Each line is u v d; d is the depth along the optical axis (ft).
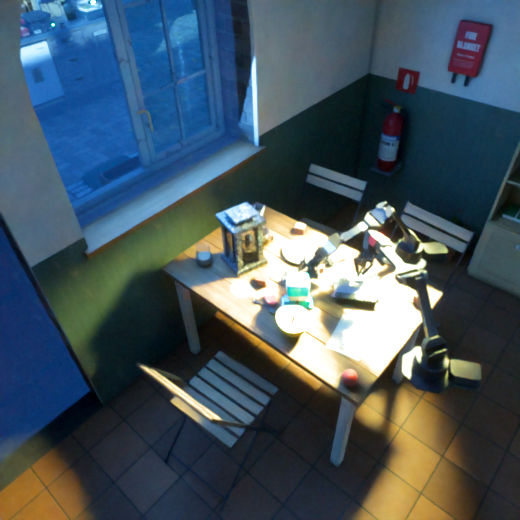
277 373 8.927
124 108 18.084
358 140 11.675
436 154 10.513
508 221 9.396
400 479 7.398
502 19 8.220
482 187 10.200
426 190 11.213
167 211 7.325
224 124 8.940
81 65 17.230
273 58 7.802
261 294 7.162
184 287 7.446
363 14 9.298
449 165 10.445
